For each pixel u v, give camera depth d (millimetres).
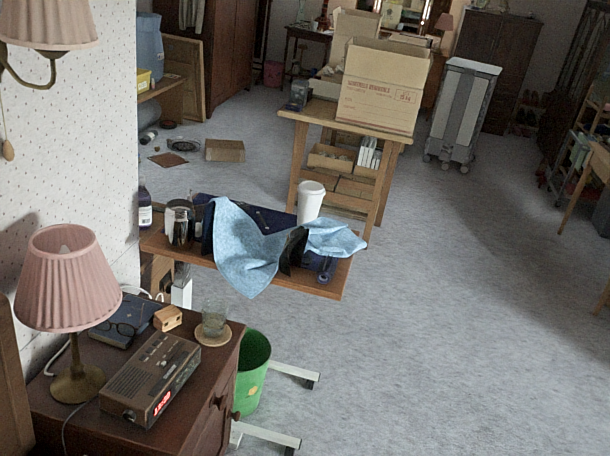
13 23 754
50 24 755
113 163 1342
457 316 2675
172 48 4282
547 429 2092
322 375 2169
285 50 5750
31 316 967
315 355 2267
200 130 4472
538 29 5163
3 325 927
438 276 2987
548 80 5801
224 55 4759
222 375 1293
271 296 2587
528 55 5292
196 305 2439
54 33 763
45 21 752
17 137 975
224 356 1329
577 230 3841
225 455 1772
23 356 1154
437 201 3914
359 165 3987
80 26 791
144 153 3872
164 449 1071
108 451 1129
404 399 2120
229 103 5272
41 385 1163
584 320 2818
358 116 2731
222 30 4563
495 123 5673
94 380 1174
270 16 6134
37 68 983
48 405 1120
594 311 2870
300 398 2043
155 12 4407
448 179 4346
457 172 4525
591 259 3465
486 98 4192
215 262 1443
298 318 2470
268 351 1916
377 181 3005
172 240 1460
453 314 2685
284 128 4850
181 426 1126
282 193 3630
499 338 2567
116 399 1082
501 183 4454
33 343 1180
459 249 3308
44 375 1189
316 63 6272
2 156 948
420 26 5732
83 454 1156
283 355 2237
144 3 4294
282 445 1841
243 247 1490
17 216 1027
